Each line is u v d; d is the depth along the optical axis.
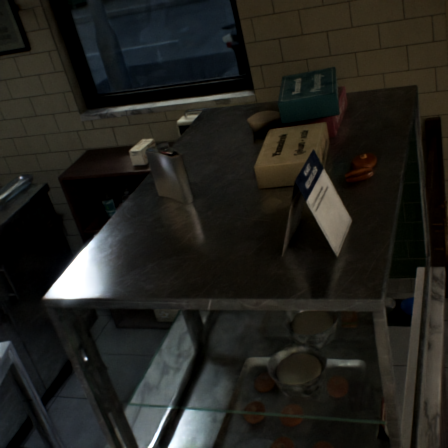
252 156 1.282
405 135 1.205
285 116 1.261
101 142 3.162
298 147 1.156
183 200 1.161
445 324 2.857
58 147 3.257
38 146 3.292
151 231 1.101
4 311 2.616
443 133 2.631
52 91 3.086
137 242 1.079
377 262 0.873
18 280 2.761
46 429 2.184
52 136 3.231
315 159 0.935
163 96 3.013
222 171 1.252
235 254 0.974
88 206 3.156
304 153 1.127
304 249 0.943
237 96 2.808
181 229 1.083
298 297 0.846
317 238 0.961
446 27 2.412
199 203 1.153
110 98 3.104
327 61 2.613
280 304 0.855
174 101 2.954
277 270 0.911
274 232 1.005
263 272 0.915
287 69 2.681
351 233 0.952
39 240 2.903
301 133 1.209
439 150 2.631
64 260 3.073
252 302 0.868
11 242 2.728
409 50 2.495
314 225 0.996
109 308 0.959
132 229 1.124
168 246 1.043
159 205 1.184
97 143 3.172
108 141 3.146
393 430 0.919
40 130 3.233
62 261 3.058
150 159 1.177
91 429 2.788
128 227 1.134
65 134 3.200
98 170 2.921
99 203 3.249
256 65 2.712
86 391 1.085
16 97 3.167
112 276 1.000
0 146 3.367
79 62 3.048
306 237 0.971
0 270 2.632
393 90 1.422
